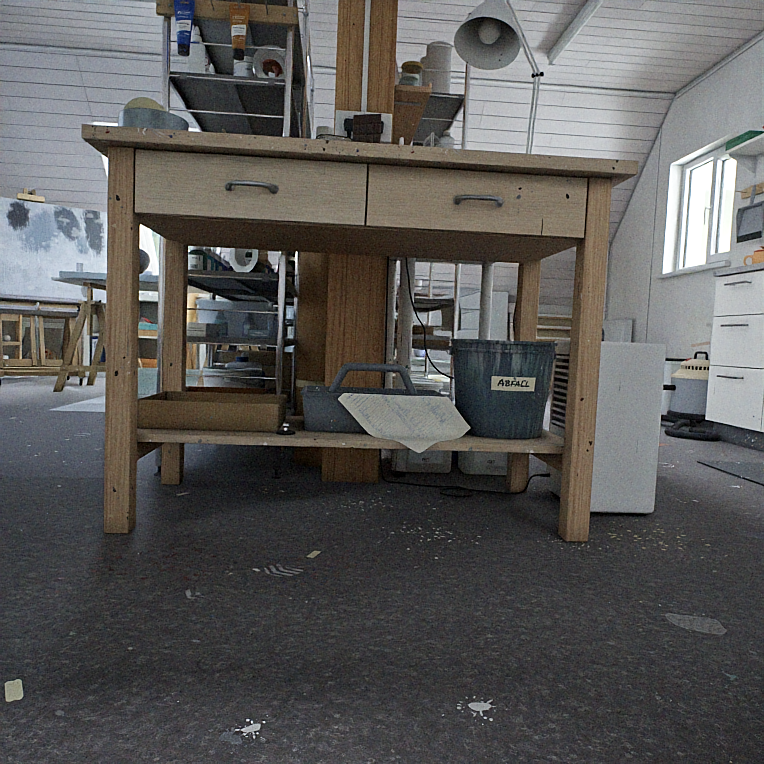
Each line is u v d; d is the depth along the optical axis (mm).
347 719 767
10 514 1534
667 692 858
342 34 1924
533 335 1942
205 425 1546
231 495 1803
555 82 4895
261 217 1394
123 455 1409
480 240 1527
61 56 4696
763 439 3041
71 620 994
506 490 2010
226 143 1337
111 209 1367
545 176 1435
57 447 2402
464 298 6423
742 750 739
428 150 1369
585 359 1472
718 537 1593
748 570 1358
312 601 1104
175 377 1870
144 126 1346
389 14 1930
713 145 4541
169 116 1365
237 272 2003
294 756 695
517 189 1432
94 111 5007
